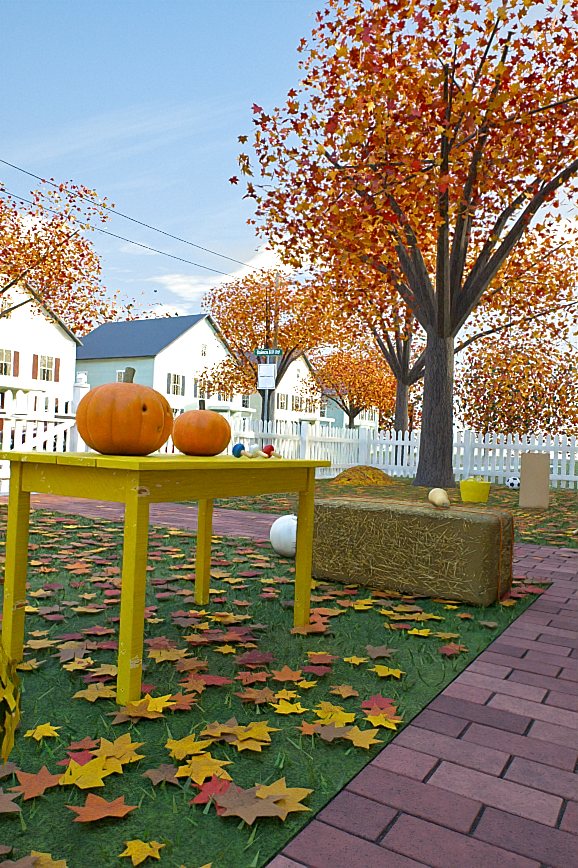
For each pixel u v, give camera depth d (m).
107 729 1.301
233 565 3.090
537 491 7.031
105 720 1.353
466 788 1.147
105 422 1.631
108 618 2.086
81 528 4.113
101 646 1.790
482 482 7.800
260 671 1.676
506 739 1.348
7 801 1.021
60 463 1.505
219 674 1.643
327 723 1.365
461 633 2.105
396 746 1.290
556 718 1.468
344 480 9.964
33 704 1.420
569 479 10.471
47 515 4.642
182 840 0.962
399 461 12.091
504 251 9.678
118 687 1.437
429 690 1.596
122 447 1.663
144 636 1.931
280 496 7.164
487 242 10.446
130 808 1.019
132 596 1.423
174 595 2.419
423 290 10.139
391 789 1.129
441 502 2.672
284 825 1.009
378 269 11.468
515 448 10.935
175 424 1.981
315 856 0.940
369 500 2.975
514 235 9.586
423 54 8.560
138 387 1.700
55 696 1.464
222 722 1.365
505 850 0.975
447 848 0.973
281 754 1.236
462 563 2.476
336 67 9.072
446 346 10.182
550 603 2.593
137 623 1.436
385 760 1.231
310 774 1.167
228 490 1.727
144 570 1.449
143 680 1.582
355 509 2.719
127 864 0.904
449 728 1.386
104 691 1.472
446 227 8.759
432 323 10.240
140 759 1.196
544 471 7.007
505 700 1.560
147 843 0.934
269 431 9.777
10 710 0.788
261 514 5.357
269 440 9.786
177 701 1.429
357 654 1.846
